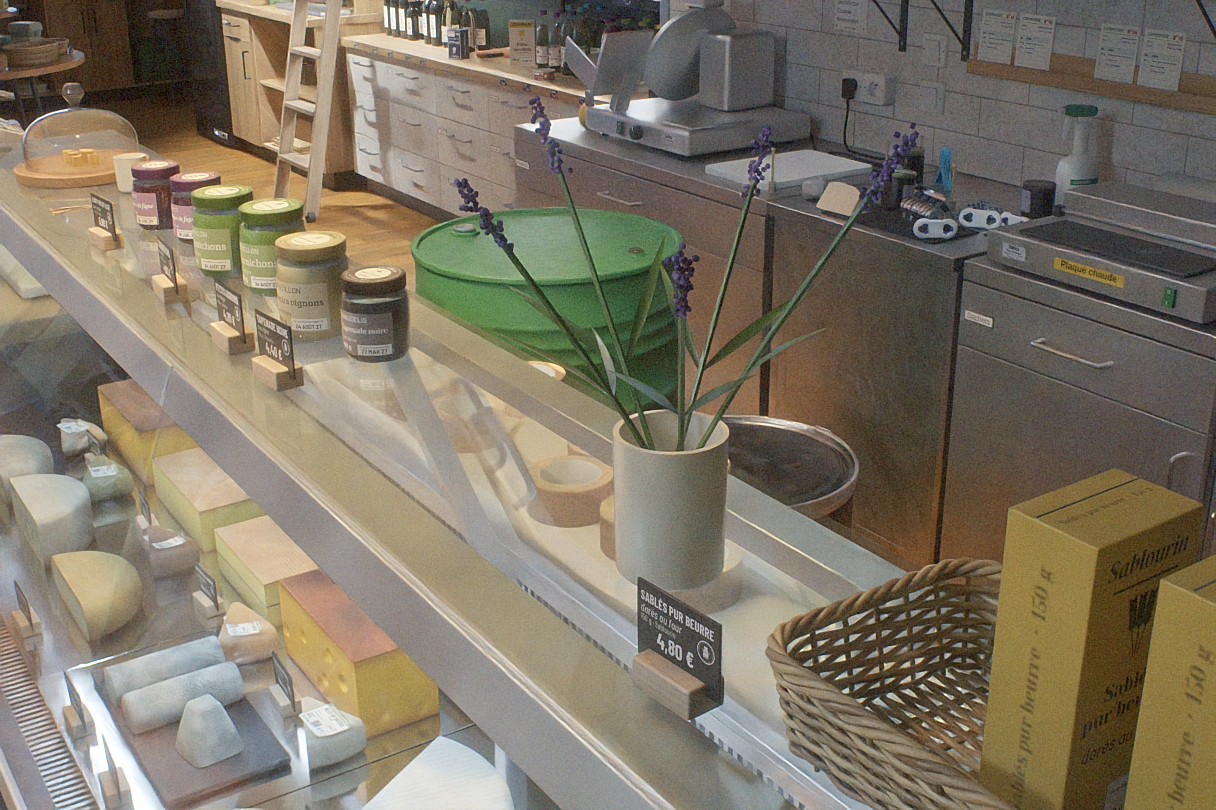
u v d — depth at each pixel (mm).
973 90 3501
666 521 890
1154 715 576
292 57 6918
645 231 3161
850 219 829
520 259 2960
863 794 694
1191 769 565
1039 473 2801
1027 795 648
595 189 3963
